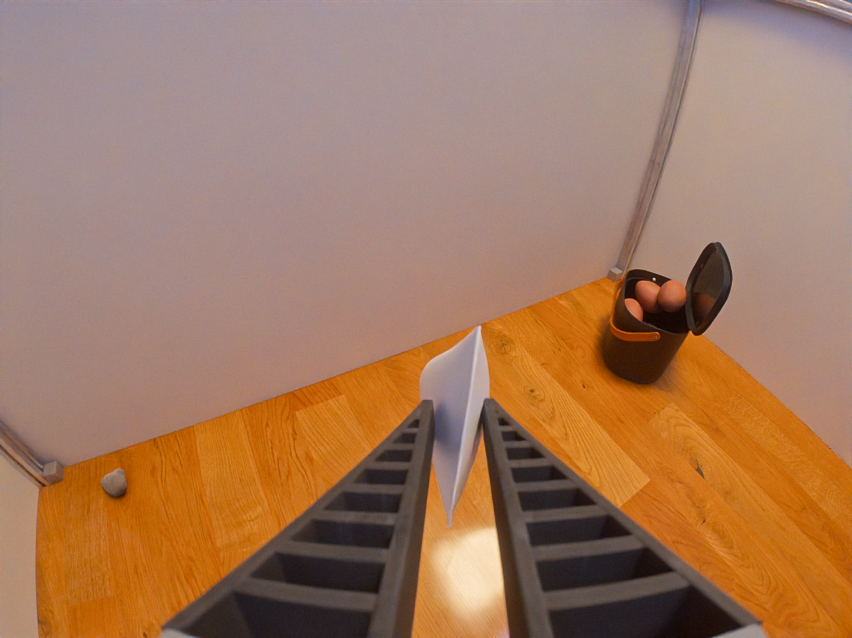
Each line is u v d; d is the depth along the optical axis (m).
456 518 0.510
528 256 0.776
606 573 0.055
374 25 0.381
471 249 0.684
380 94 0.440
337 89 0.411
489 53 0.470
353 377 0.701
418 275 0.658
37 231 0.308
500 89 0.514
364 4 0.360
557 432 0.626
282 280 0.531
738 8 0.487
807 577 0.376
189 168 0.378
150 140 0.335
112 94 0.285
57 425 0.441
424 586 0.434
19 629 0.245
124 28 0.253
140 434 0.541
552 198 0.709
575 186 0.722
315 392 0.669
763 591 0.380
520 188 0.654
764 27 0.462
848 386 0.515
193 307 0.479
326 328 0.624
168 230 0.404
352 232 0.544
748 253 0.674
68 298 0.369
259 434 0.594
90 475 0.485
